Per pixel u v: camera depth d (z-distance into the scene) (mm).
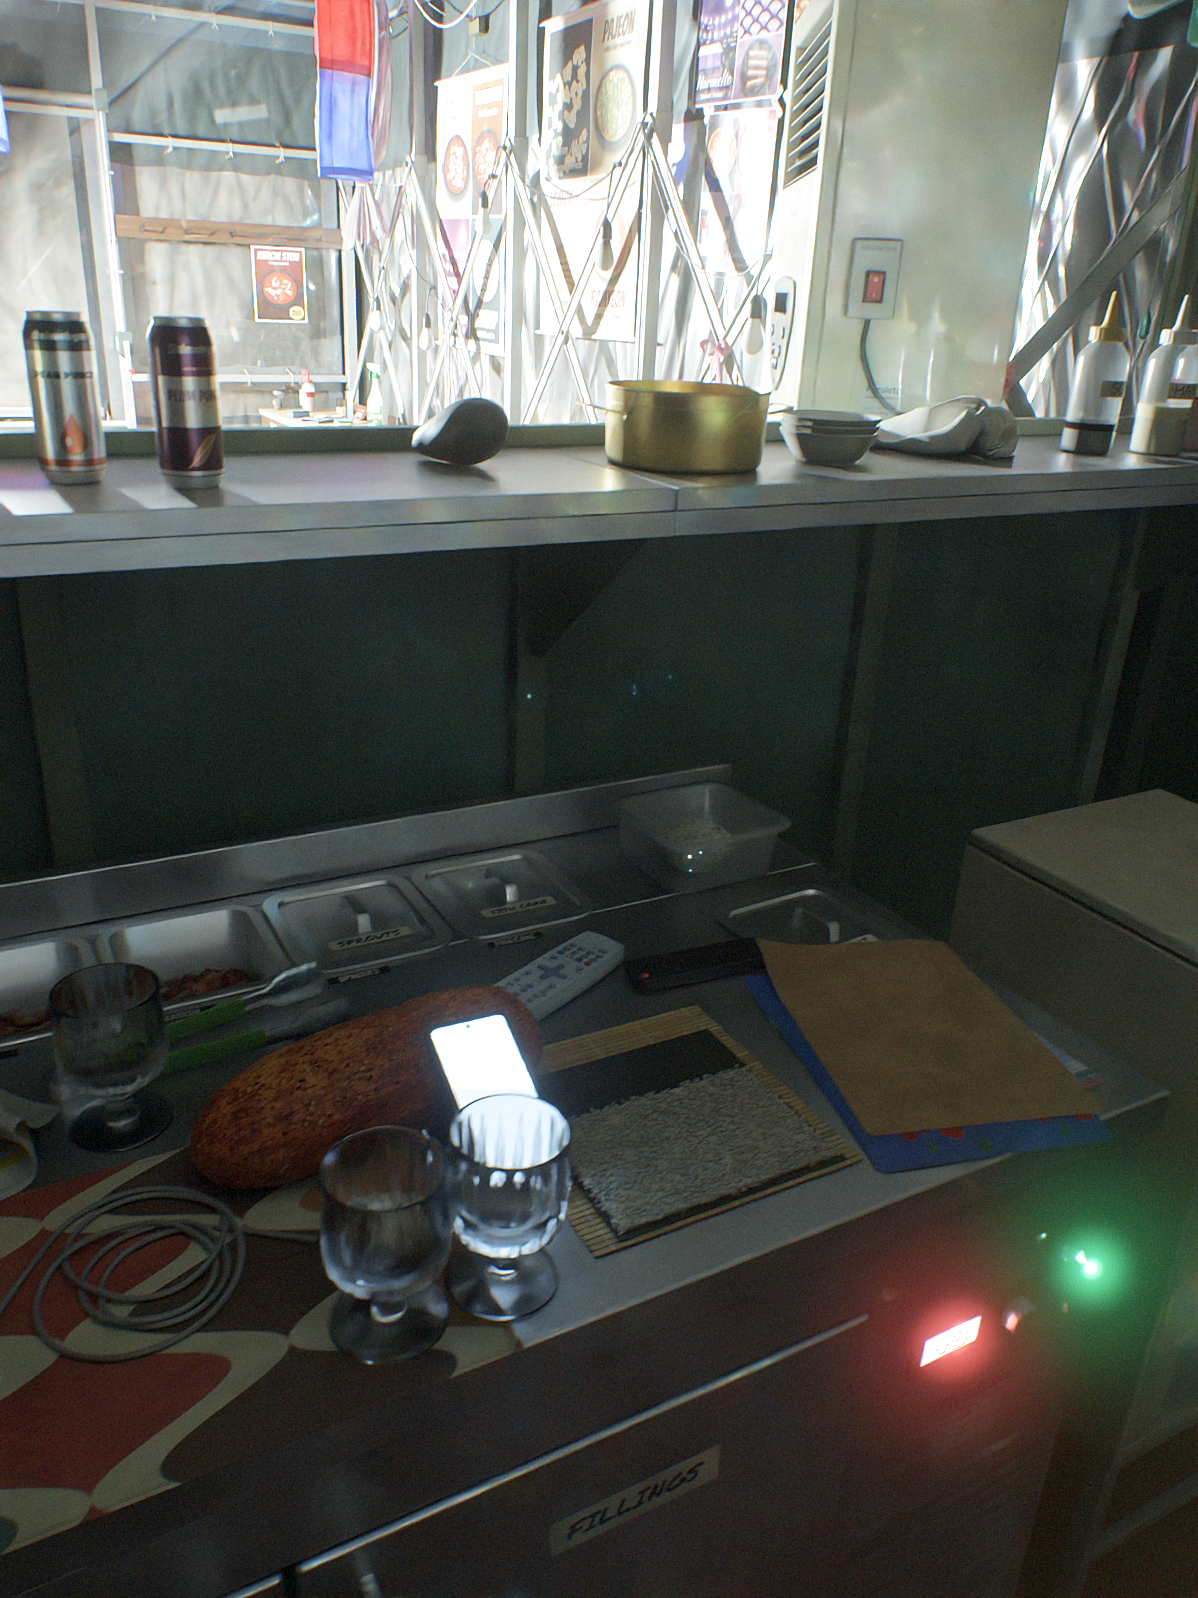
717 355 3334
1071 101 3961
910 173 1993
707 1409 911
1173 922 1213
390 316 7669
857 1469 1064
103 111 5236
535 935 1255
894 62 1933
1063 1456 1713
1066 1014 1323
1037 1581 1543
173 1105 976
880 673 1791
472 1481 814
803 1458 1003
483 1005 984
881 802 1893
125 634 1257
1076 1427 1406
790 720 1740
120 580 1236
